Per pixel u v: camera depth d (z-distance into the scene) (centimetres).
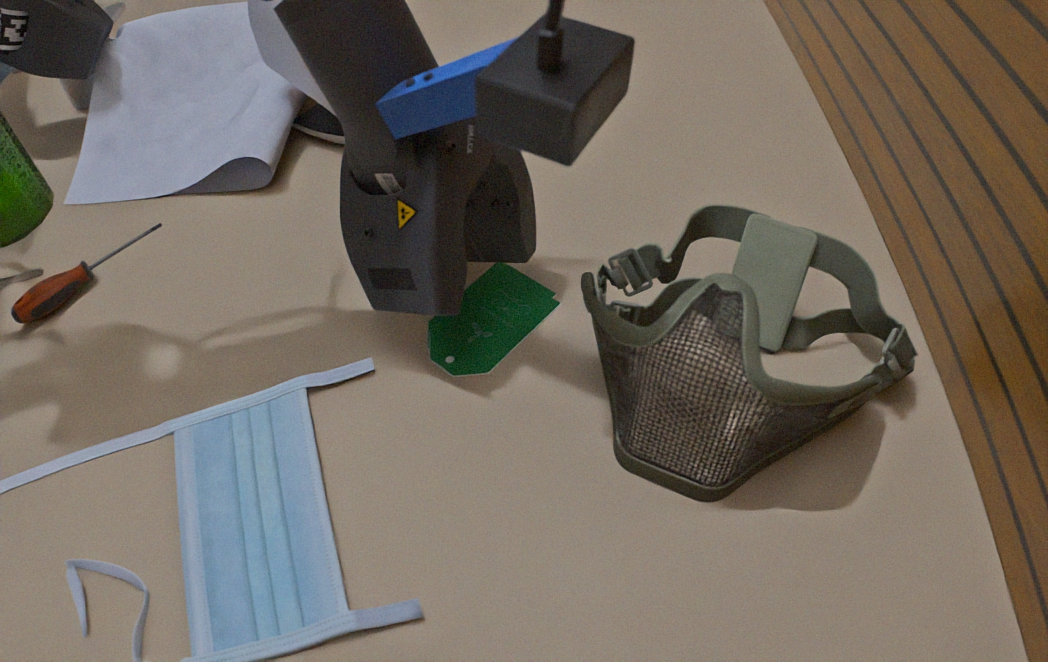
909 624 33.3
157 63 63.3
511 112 28.5
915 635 32.9
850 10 50.7
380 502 40.5
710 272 49.1
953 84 37.4
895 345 38.0
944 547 35.6
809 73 61.9
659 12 72.0
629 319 45.8
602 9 73.1
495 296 49.0
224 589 37.3
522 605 36.2
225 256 54.1
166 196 59.6
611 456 41.2
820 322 43.1
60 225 59.0
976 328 37.6
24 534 40.2
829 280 47.9
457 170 38.6
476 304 48.7
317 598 36.5
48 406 46.4
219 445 43.1
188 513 40.2
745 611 34.9
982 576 34.2
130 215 58.6
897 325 39.6
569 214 53.6
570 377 44.7
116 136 62.8
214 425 44.0
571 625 35.4
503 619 35.8
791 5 64.1
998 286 35.0
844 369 43.4
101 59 61.9
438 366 45.9
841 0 52.1
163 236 56.3
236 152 55.8
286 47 53.2
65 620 36.6
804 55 62.6
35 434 45.0
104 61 62.0
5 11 53.8
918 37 40.7
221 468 42.0
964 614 33.1
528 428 42.8
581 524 38.8
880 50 46.6
